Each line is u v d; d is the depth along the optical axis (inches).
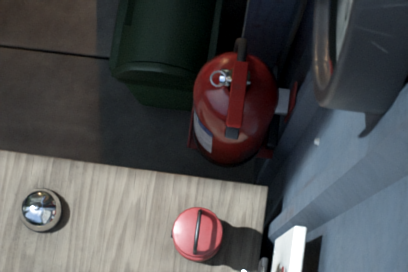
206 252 53.33
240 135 53.98
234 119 47.18
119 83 93.43
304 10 54.83
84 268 59.13
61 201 59.77
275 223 55.43
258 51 61.90
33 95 93.18
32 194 58.55
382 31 19.12
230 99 47.85
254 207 59.99
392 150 22.35
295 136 56.89
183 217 53.75
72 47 94.26
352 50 19.68
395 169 23.36
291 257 36.69
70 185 60.29
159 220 59.81
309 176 47.30
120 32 78.22
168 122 92.58
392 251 23.32
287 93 54.67
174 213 59.91
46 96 93.15
